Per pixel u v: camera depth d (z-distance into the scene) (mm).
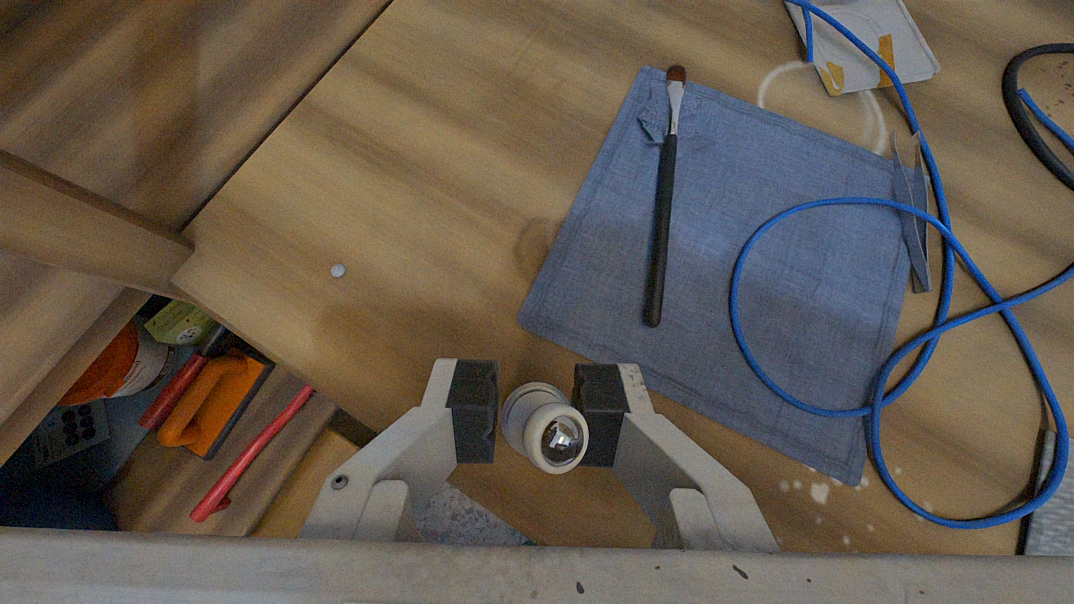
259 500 504
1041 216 222
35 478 507
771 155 228
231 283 207
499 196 222
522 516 180
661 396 195
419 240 214
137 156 226
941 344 203
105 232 169
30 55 243
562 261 210
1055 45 248
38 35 247
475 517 949
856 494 184
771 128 233
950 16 259
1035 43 255
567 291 206
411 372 196
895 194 223
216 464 514
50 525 427
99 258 173
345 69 243
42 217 148
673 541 61
